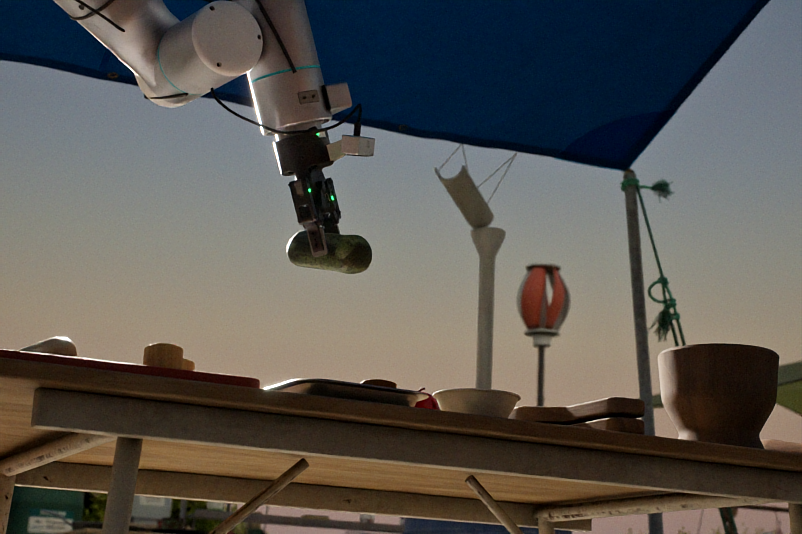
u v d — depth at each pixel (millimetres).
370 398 1430
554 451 1504
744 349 1649
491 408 1489
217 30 1808
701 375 1651
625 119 4154
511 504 2186
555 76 3858
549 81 3872
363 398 1426
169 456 1764
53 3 3219
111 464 1886
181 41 1828
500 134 4080
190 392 1298
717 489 1595
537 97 3935
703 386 1648
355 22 3457
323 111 1883
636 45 3823
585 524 2241
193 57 1814
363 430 1404
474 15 3520
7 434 1613
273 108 1868
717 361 1647
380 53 3592
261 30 1861
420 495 2115
